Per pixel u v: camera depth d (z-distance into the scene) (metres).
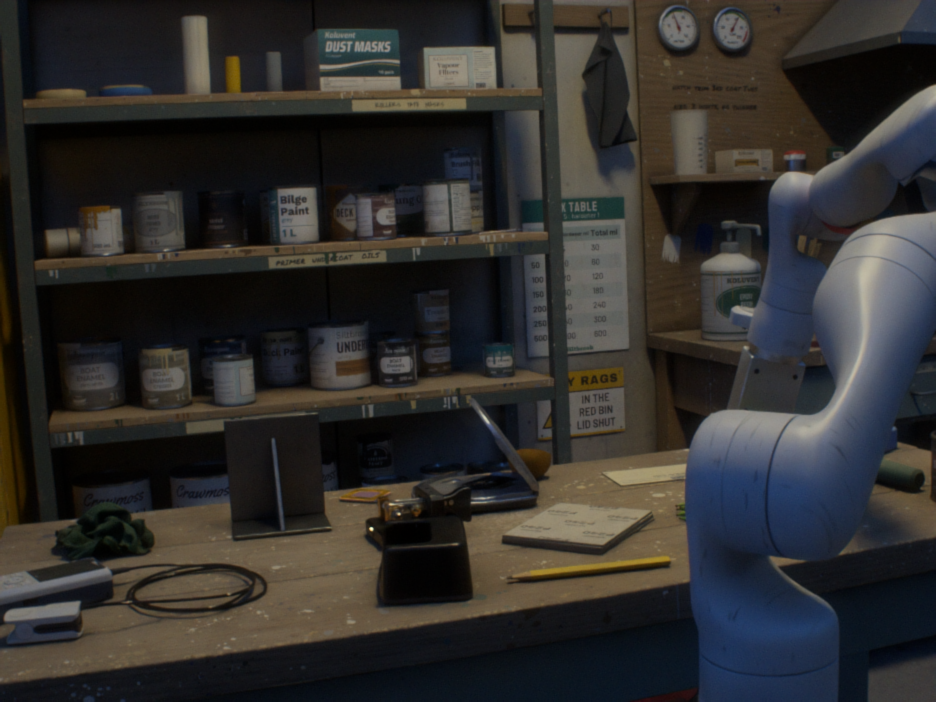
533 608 1.001
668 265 3.148
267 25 2.768
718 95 3.148
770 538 0.687
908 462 1.462
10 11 2.205
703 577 0.714
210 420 2.413
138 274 2.337
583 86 3.046
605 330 3.128
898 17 2.780
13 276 2.637
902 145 0.942
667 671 1.094
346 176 2.868
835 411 0.695
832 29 3.081
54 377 2.668
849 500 0.678
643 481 1.428
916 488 1.310
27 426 2.679
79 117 2.269
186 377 2.474
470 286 2.999
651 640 1.084
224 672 0.918
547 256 2.636
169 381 2.442
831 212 1.169
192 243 2.763
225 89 2.752
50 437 2.311
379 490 1.435
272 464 1.312
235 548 1.217
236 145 2.774
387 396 2.534
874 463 0.713
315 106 2.419
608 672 1.073
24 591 1.005
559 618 1.009
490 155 2.963
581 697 1.067
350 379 2.614
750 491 0.684
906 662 2.980
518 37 2.975
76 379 2.457
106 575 1.053
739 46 3.137
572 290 3.086
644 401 3.192
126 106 2.296
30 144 2.578
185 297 2.770
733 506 0.693
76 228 2.461
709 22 3.119
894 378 0.747
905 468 1.320
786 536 0.677
